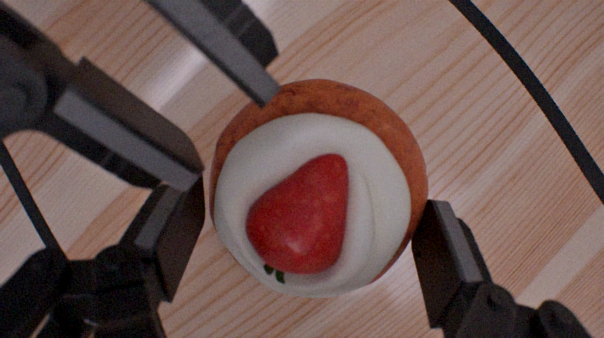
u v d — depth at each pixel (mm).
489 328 60
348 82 260
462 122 253
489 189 250
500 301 65
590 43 244
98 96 56
